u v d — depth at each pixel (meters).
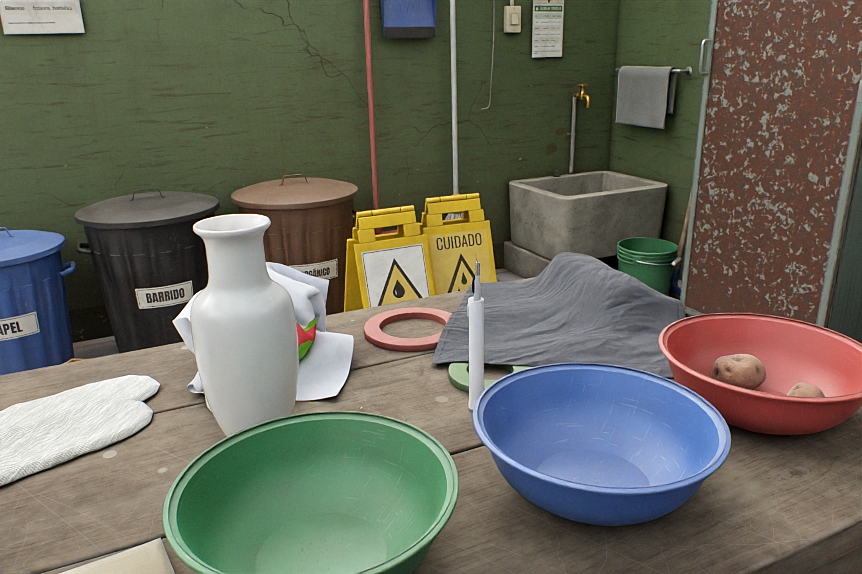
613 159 3.613
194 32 2.603
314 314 0.685
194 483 0.411
